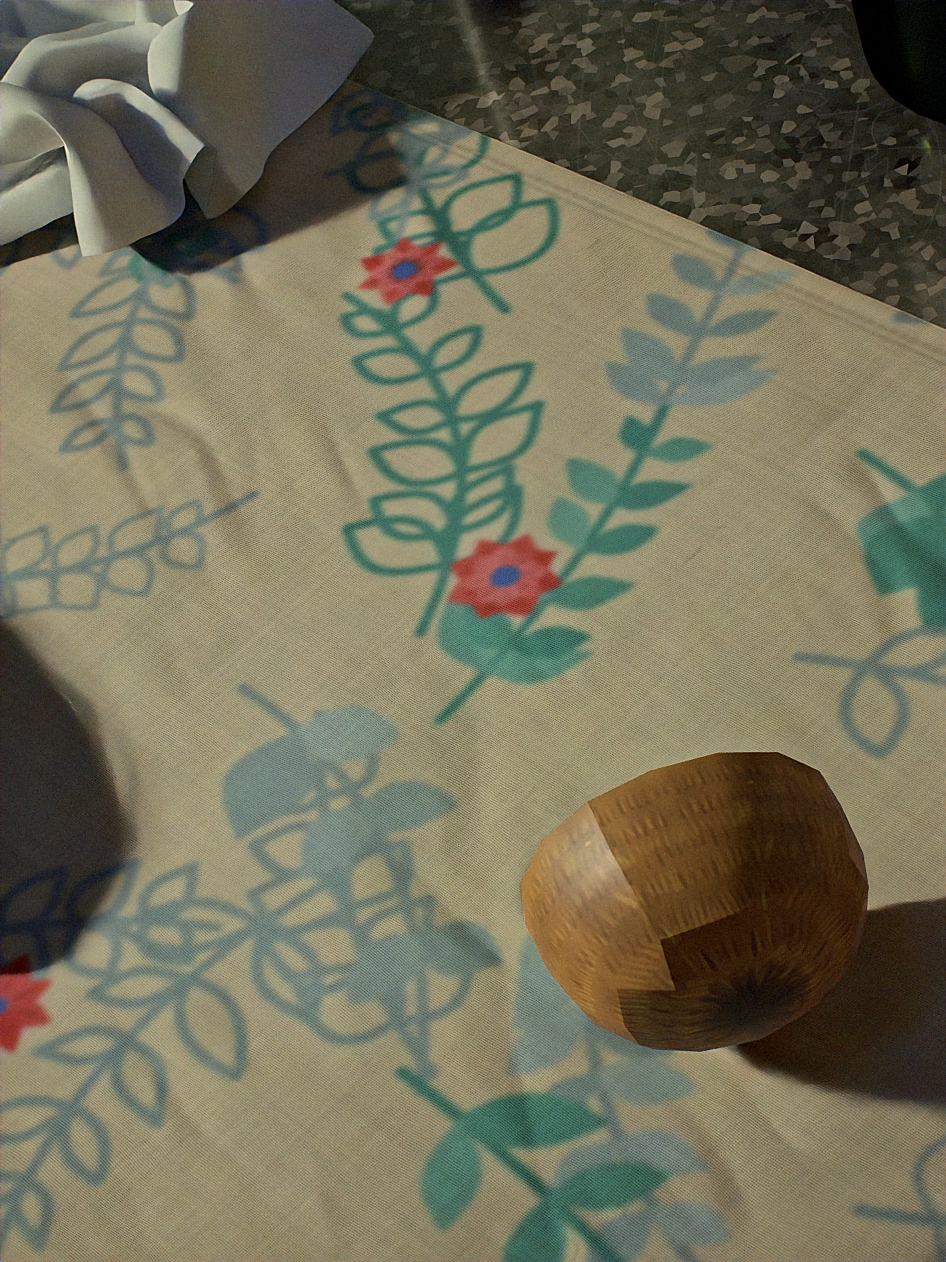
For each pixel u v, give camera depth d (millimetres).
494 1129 488
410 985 513
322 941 524
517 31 690
